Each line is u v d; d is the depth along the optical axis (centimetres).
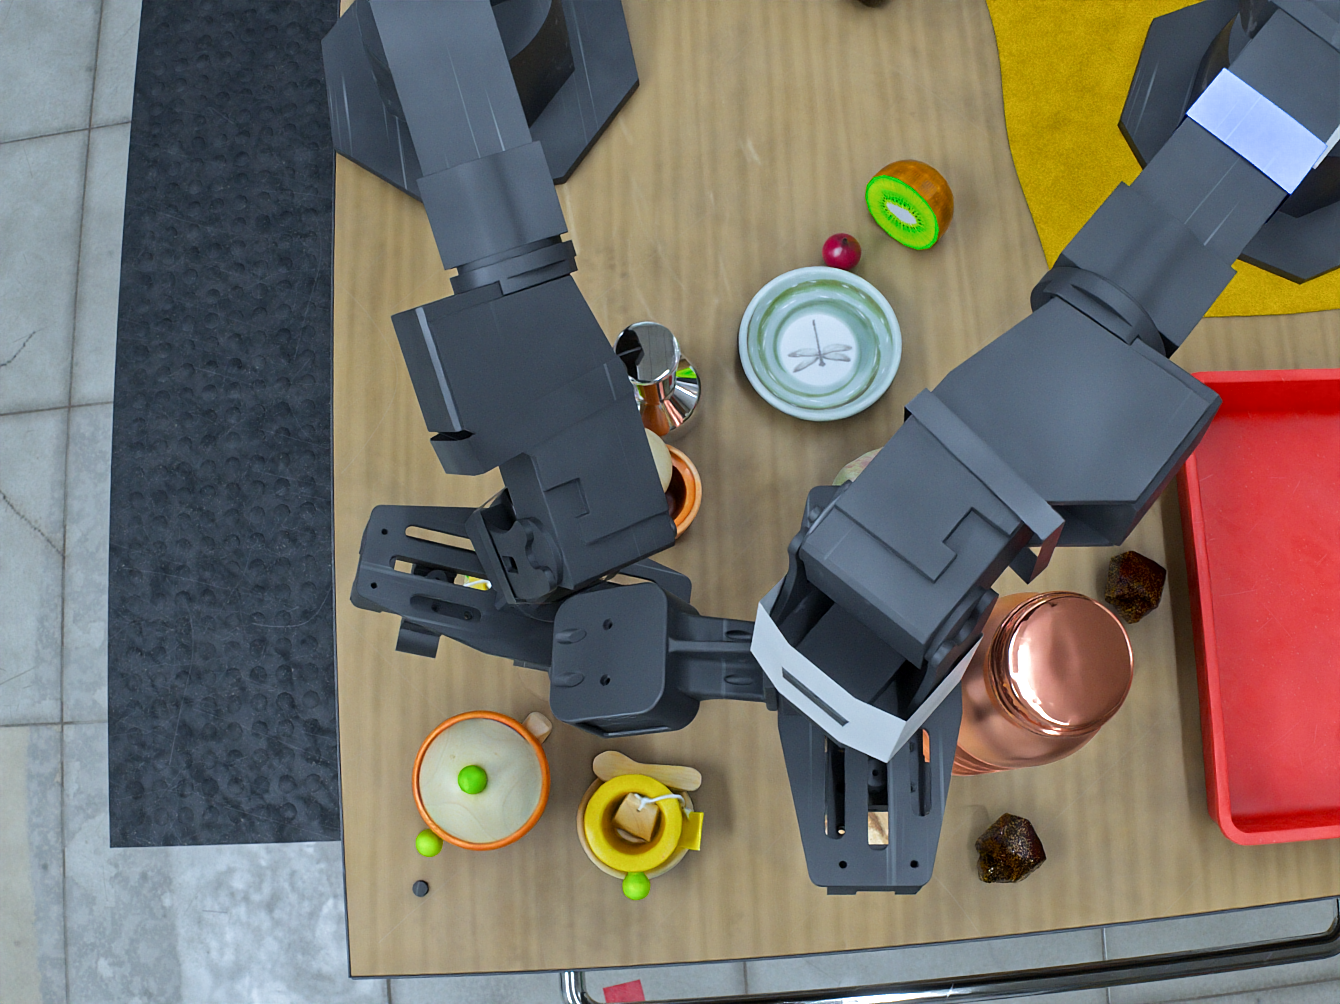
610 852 70.2
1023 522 35.5
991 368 36.8
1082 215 79.9
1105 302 36.6
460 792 66.5
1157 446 35.3
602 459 46.5
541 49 77.0
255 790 165.0
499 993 158.6
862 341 78.1
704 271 80.5
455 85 43.9
